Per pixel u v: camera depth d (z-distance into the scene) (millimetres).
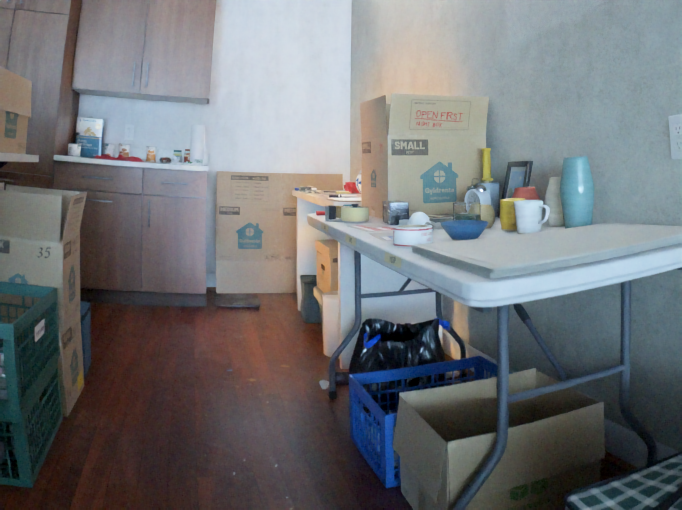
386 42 3622
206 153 3830
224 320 2807
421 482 1005
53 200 1568
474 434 1271
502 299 859
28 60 3023
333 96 4308
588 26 1717
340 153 4200
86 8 3504
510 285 865
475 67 2423
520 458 993
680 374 1134
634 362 1291
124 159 3311
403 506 1088
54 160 2940
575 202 1471
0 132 1746
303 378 2018
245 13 4241
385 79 3573
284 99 4166
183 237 3086
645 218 1373
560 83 1827
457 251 1097
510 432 1012
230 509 1018
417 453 1067
